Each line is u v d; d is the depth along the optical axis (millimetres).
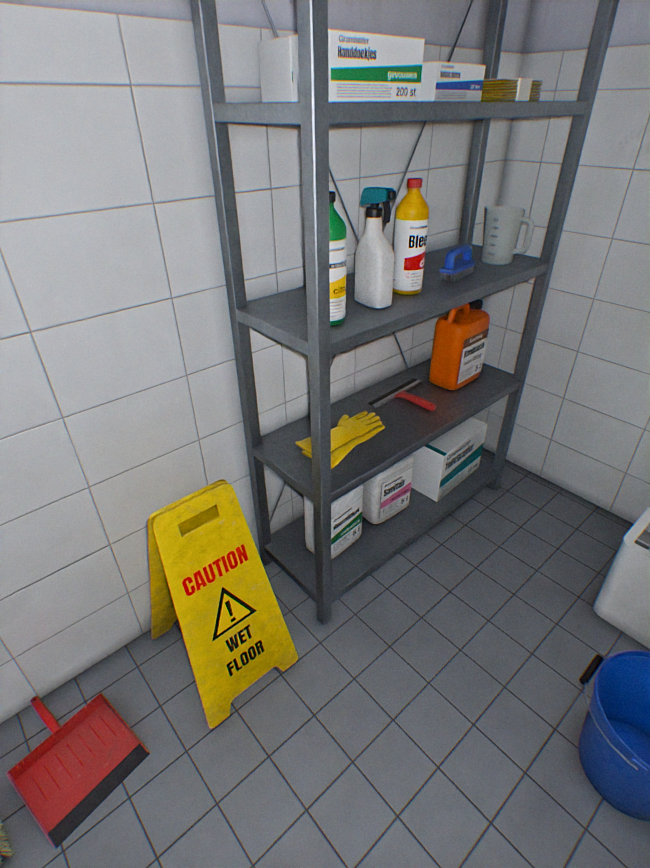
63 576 1233
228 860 1056
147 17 868
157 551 1184
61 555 1205
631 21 1349
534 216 1735
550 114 1212
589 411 1855
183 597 1150
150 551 1165
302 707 1324
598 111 1477
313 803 1142
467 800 1145
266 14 1006
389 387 1739
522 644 1474
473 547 1797
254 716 1305
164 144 972
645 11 1320
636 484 1824
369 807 1134
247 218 1160
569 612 1565
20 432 1018
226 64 987
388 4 1182
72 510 1173
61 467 1110
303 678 1391
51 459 1086
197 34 917
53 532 1164
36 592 1201
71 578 1252
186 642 1178
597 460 1905
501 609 1576
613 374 1736
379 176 1379
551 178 1646
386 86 925
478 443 1923
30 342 960
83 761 1216
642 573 1377
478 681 1380
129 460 1221
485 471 2011
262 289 1274
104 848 1075
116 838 1089
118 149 923
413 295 1280
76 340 1016
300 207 1247
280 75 934
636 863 1048
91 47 833
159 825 1109
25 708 1326
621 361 1699
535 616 1554
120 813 1128
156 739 1259
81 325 1010
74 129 865
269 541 1684
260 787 1169
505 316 1969
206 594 1189
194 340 1202
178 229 1062
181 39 917
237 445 1445
